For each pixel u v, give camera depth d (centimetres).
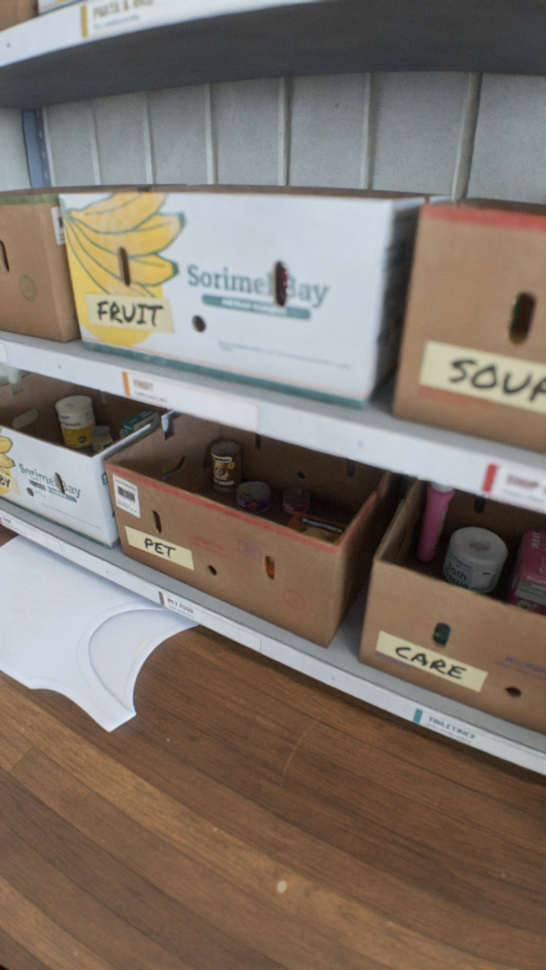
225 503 118.5
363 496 112.4
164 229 61.4
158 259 64.0
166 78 85.1
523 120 73.1
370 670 81.7
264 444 119.9
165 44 60.2
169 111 100.5
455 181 83.3
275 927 58.3
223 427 124.0
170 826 69.4
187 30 53.9
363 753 80.0
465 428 55.3
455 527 104.6
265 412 63.4
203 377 69.6
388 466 58.3
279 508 117.2
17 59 55.6
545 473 49.7
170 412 111.5
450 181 82.9
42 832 67.1
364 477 109.8
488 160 78.5
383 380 66.1
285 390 64.5
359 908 60.3
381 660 79.9
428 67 71.1
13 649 93.3
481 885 62.1
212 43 60.6
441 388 54.5
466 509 101.5
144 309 69.2
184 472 115.9
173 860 65.3
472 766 77.6
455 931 57.1
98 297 72.2
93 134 112.9
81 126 112.3
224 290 61.6
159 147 105.7
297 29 53.9
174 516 88.6
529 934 55.4
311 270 55.2
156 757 78.7
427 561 101.5
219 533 84.5
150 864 64.6
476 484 54.0
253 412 64.3
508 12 41.1
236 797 73.6
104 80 83.7
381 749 80.6
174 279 64.3
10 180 119.0
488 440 55.0
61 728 82.0
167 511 88.9
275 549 79.3
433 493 94.5
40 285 77.8
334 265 53.7
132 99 102.9
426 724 77.1
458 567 91.4
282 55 67.8
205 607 93.4
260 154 96.3
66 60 65.2
